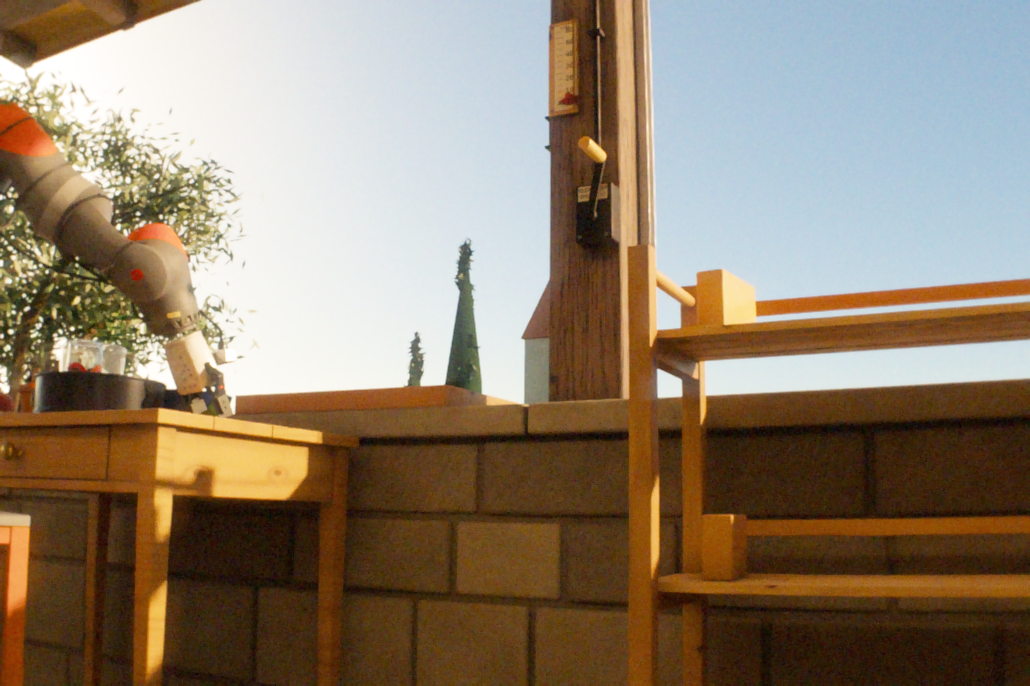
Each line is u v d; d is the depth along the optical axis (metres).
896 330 1.261
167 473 1.441
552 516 1.727
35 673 2.296
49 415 1.541
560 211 1.930
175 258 1.653
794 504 1.523
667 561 1.603
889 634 1.419
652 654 1.241
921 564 1.416
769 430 1.573
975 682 1.346
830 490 1.501
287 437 1.688
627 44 1.997
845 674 1.438
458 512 1.812
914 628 1.403
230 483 1.578
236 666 1.991
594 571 1.660
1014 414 1.371
